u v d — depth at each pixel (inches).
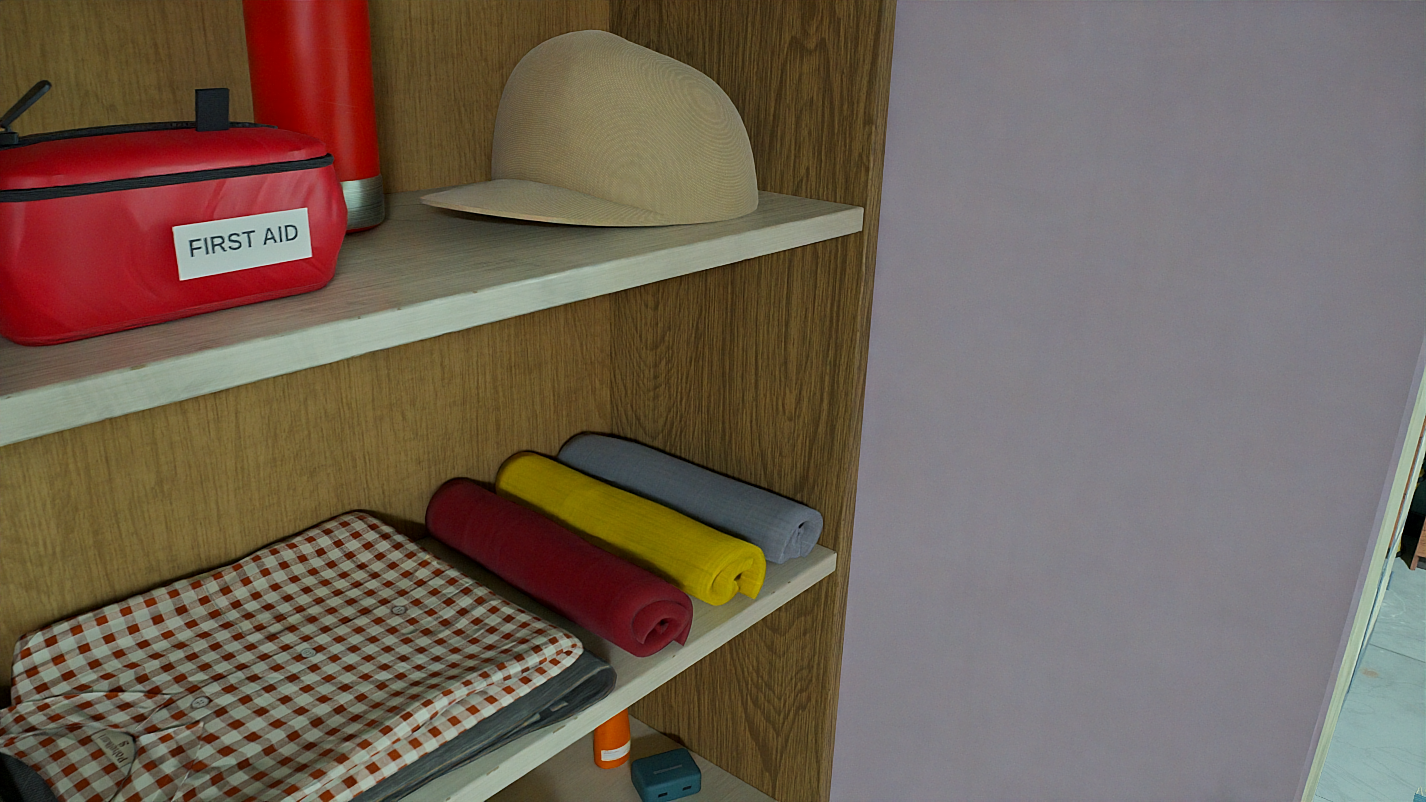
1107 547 28.70
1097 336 27.40
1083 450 28.45
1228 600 26.87
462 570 31.55
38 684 22.71
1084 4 25.48
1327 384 24.10
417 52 28.91
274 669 23.87
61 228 15.07
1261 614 26.41
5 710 21.99
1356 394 23.75
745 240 25.72
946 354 30.45
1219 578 26.89
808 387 32.57
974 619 32.12
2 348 15.69
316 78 22.44
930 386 31.06
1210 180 24.65
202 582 26.29
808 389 32.58
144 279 16.32
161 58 23.76
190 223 16.60
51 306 15.30
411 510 32.72
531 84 25.82
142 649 24.21
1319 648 25.67
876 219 30.06
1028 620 30.89
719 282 33.82
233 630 25.20
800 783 37.27
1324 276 23.58
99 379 14.75
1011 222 28.15
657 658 27.61
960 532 31.66
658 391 36.90
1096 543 28.88
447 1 29.24
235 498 27.94
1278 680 26.53
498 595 30.29
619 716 38.97
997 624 31.63
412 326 18.74
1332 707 26.03
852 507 33.25
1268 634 26.41
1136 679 29.11
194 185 16.52
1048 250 27.68
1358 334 23.42
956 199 29.01
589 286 21.95
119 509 25.56
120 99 23.29
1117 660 29.34
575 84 25.18
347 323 17.69
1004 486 30.30
